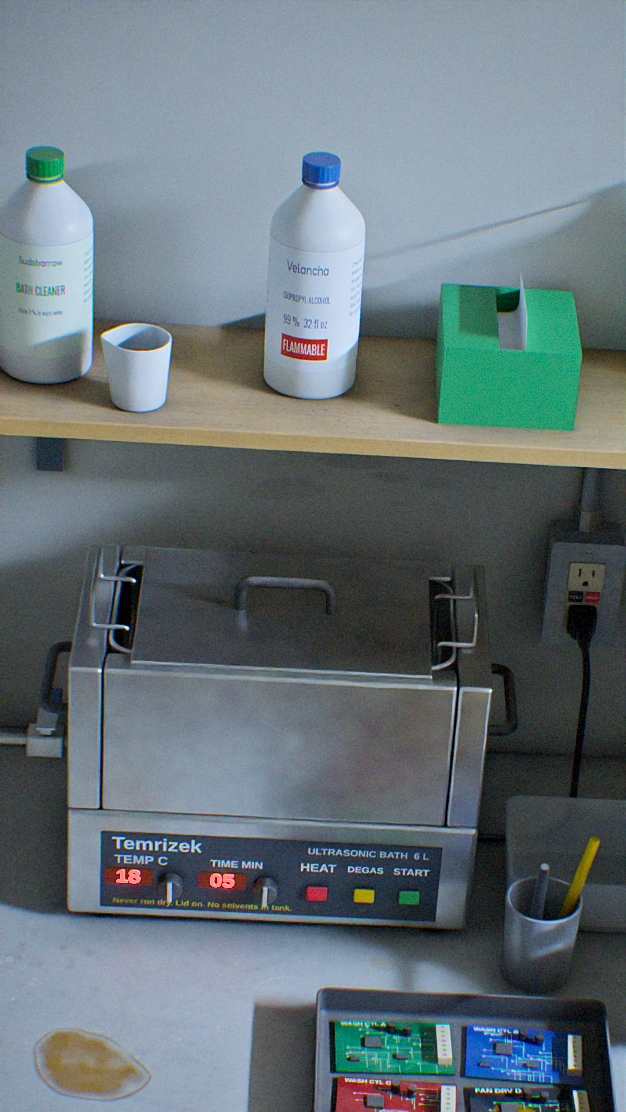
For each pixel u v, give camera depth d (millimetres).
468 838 2426
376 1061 2336
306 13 2342
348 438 2335
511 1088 2319
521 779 2714
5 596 2650
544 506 2605
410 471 2582
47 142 2402
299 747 2371
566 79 2377
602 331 2507
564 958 2421
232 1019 2377
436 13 2344
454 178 2425
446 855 2436
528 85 2379
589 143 2409
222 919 2493
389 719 2357
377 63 2367
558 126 2400
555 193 2434
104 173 2418
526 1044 2368
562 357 2333
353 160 2414
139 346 2359
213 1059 2332
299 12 2342
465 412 2359
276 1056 2341
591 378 2460
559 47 2361
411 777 2390
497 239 2457
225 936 2473
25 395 2356
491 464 2580
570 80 2377
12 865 2539
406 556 2632
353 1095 2298
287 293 2335
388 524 2613
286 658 2354
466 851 2434
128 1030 2356
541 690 2717
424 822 2416
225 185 2425
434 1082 2322
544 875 2348
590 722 2738
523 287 2482
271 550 2627
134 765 2379
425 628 2411
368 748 2373
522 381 2344
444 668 2371
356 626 2405
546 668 2703
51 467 2566
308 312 2338
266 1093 2300
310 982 2427
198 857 2433
